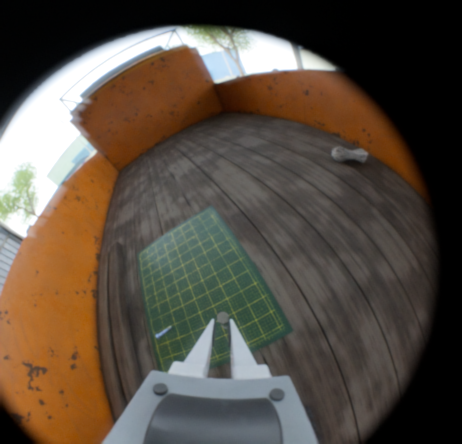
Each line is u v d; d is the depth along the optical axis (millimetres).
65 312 523
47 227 568
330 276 348
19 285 336
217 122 1347
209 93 1295
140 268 678
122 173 1785
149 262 668
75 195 876
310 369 274
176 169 1010
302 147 613
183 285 542
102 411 387
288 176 561
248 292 439
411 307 152
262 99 862
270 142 741
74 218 810
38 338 336
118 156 1739
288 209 496
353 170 416
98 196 1195
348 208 383
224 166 779
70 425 223
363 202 355
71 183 855
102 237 1044
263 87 707
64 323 491
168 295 551
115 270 684
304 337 320
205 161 897
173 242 657
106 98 941
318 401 219
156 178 1084
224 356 385
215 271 514
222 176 738
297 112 684
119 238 898
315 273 373
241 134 936
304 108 592
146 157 1636
